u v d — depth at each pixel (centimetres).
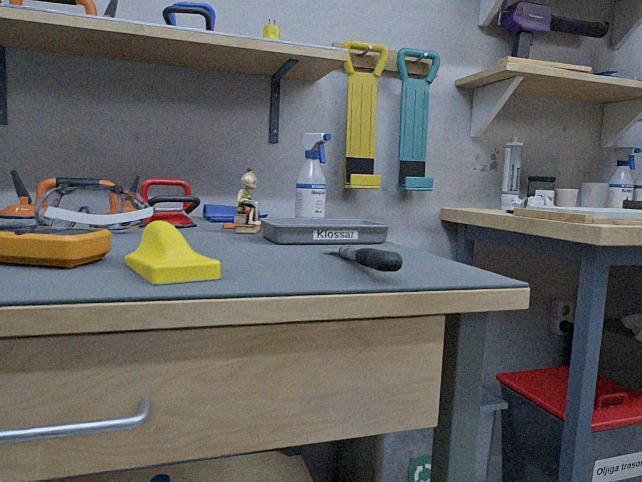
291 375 46.2
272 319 44.0
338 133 136.6
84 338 40.0
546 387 129.8
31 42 104.1
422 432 106.6
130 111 119.2
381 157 141.6
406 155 139.2
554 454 119.1
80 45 104.9
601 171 167.8
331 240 78.4
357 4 133.5
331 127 135.7
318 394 47.3
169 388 42.7
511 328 164.5
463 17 144.0
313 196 113.5
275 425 46.3
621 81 135.3
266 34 108.0
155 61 116.8
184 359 42.8
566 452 106.5
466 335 54.5
